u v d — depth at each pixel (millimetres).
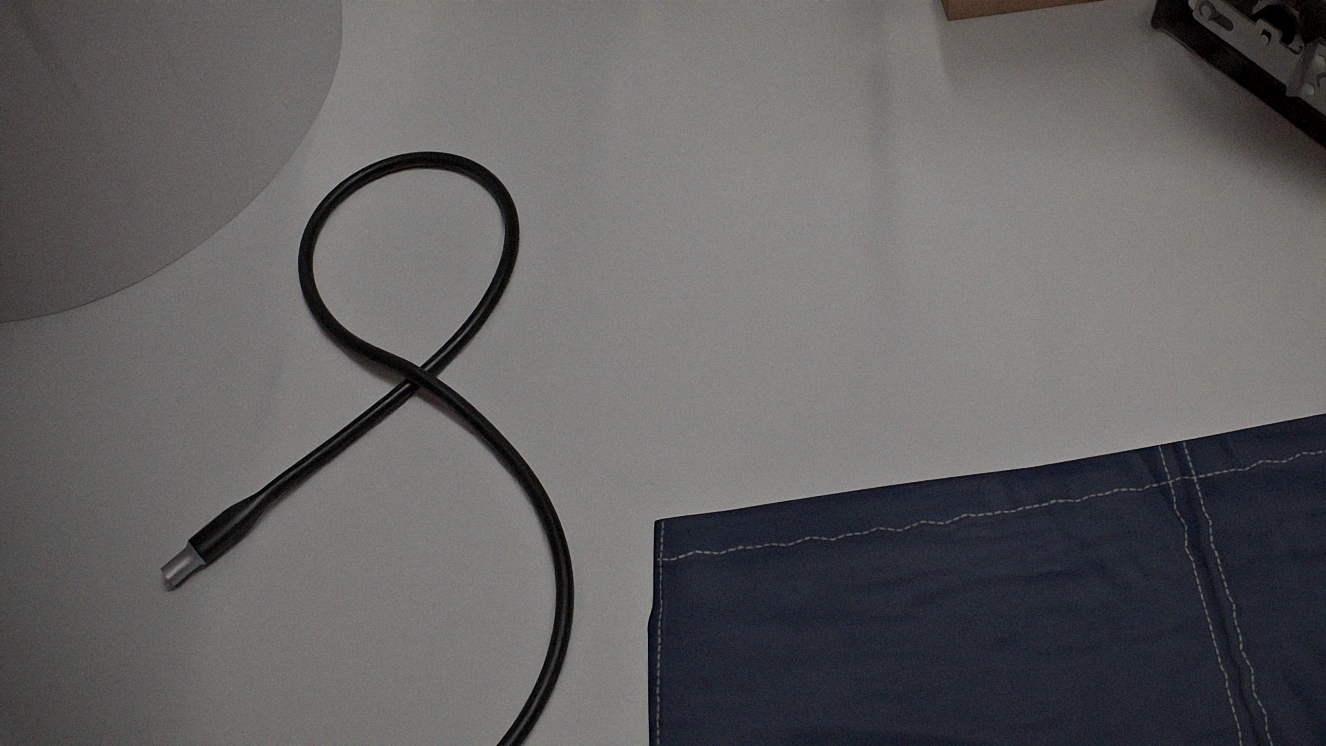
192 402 492
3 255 484
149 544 456
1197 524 446
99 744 411
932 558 443
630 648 430
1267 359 486
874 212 534
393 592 444
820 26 598
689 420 481
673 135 563
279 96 544
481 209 543
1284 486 452
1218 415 473
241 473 473
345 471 473
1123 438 469
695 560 446
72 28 433
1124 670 416
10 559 453
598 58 592
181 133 498
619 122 568
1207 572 435
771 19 602
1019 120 560
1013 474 461
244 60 514
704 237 530
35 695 421
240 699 421
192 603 442
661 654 427
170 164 502
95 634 435
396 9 618
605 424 481
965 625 428
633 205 541
